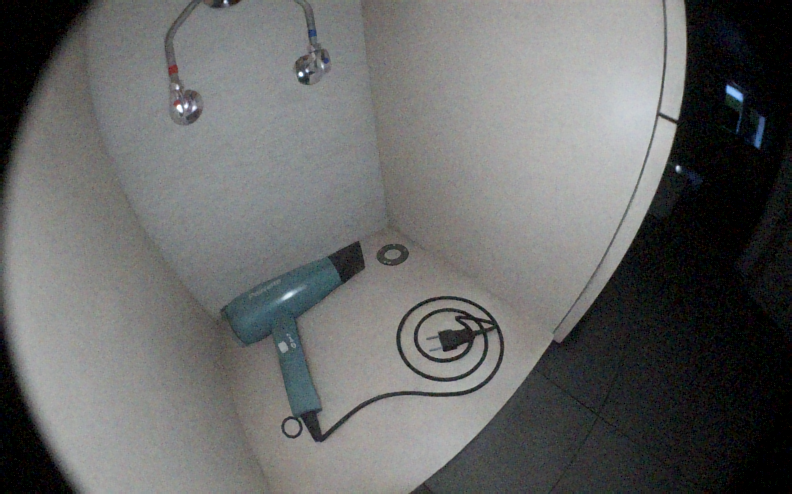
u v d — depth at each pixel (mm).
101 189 113
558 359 391
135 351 112
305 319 362
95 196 101
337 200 441
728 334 241
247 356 306
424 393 257
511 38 154
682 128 1607
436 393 256
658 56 64
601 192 173
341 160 403
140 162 173
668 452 149
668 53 55
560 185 207
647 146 116
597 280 215
